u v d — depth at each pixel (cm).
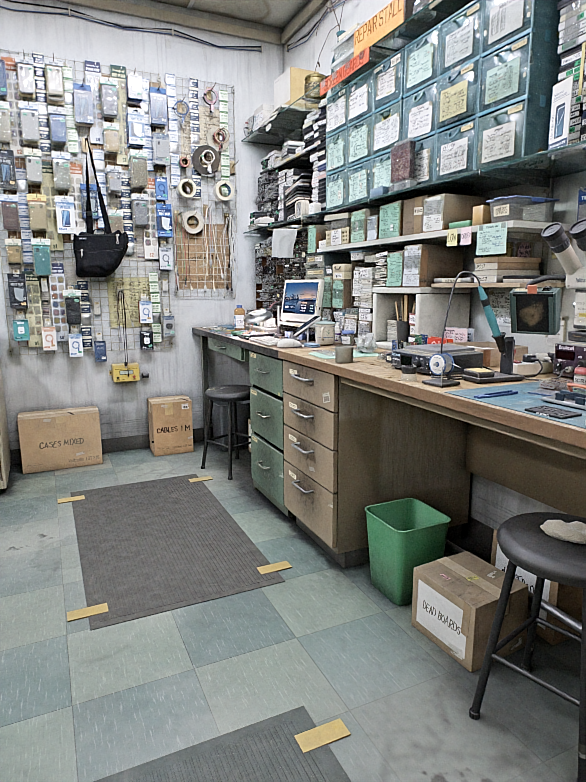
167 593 180.9
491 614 143.9
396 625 163.9
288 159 295.6
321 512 198.0
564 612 146.6
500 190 191.8
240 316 300.3
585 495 165.0
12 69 280.2
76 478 290.8
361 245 227.3
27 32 282.0
